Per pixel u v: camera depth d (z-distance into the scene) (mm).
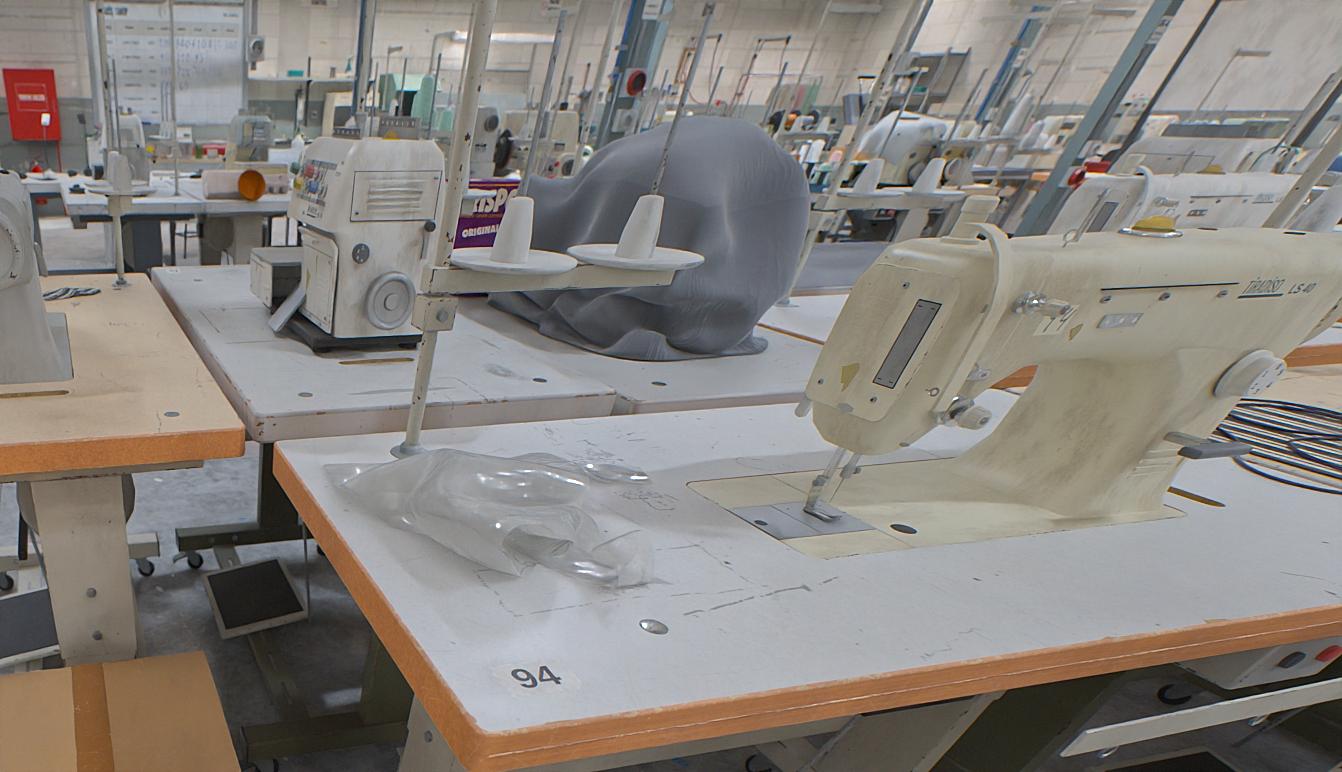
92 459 899
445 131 2973
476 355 1157
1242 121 4328
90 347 1221
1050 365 723
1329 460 842
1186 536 692
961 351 577
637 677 513
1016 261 542
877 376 614
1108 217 1260
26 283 984
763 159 1085
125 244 3162
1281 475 812
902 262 590
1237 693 1546
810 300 1568
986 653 539
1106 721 1620
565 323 1295
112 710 959
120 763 881
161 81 5670
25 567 1965
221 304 1453
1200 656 598
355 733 1407
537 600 594
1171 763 1332
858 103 8201
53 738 916
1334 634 624
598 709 485
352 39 8807
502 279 734
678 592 605
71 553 1025
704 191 1047
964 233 574
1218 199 1267
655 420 946
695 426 928
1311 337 669
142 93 5691
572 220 1264
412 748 1010
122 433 896
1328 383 1096
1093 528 704
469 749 483
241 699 1663
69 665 1150
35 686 998
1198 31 5493
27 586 1887
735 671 519
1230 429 924
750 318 1144
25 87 8280
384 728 1416
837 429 667
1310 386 1083
